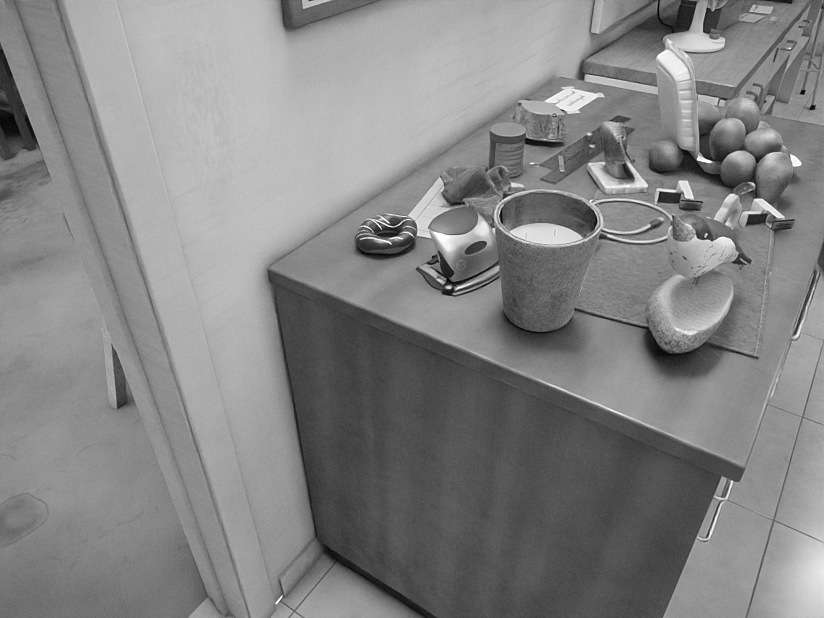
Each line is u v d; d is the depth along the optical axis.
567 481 0.990
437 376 1.039
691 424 0.838
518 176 1.410
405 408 1.133
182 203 0.957
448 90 1.470
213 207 1.009
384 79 1.261
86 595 1.609
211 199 1.000
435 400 1.073
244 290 1.129
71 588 1.624
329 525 1.551
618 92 1.824
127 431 2.037
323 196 1.224
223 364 1.147
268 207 1.110
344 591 1.612
